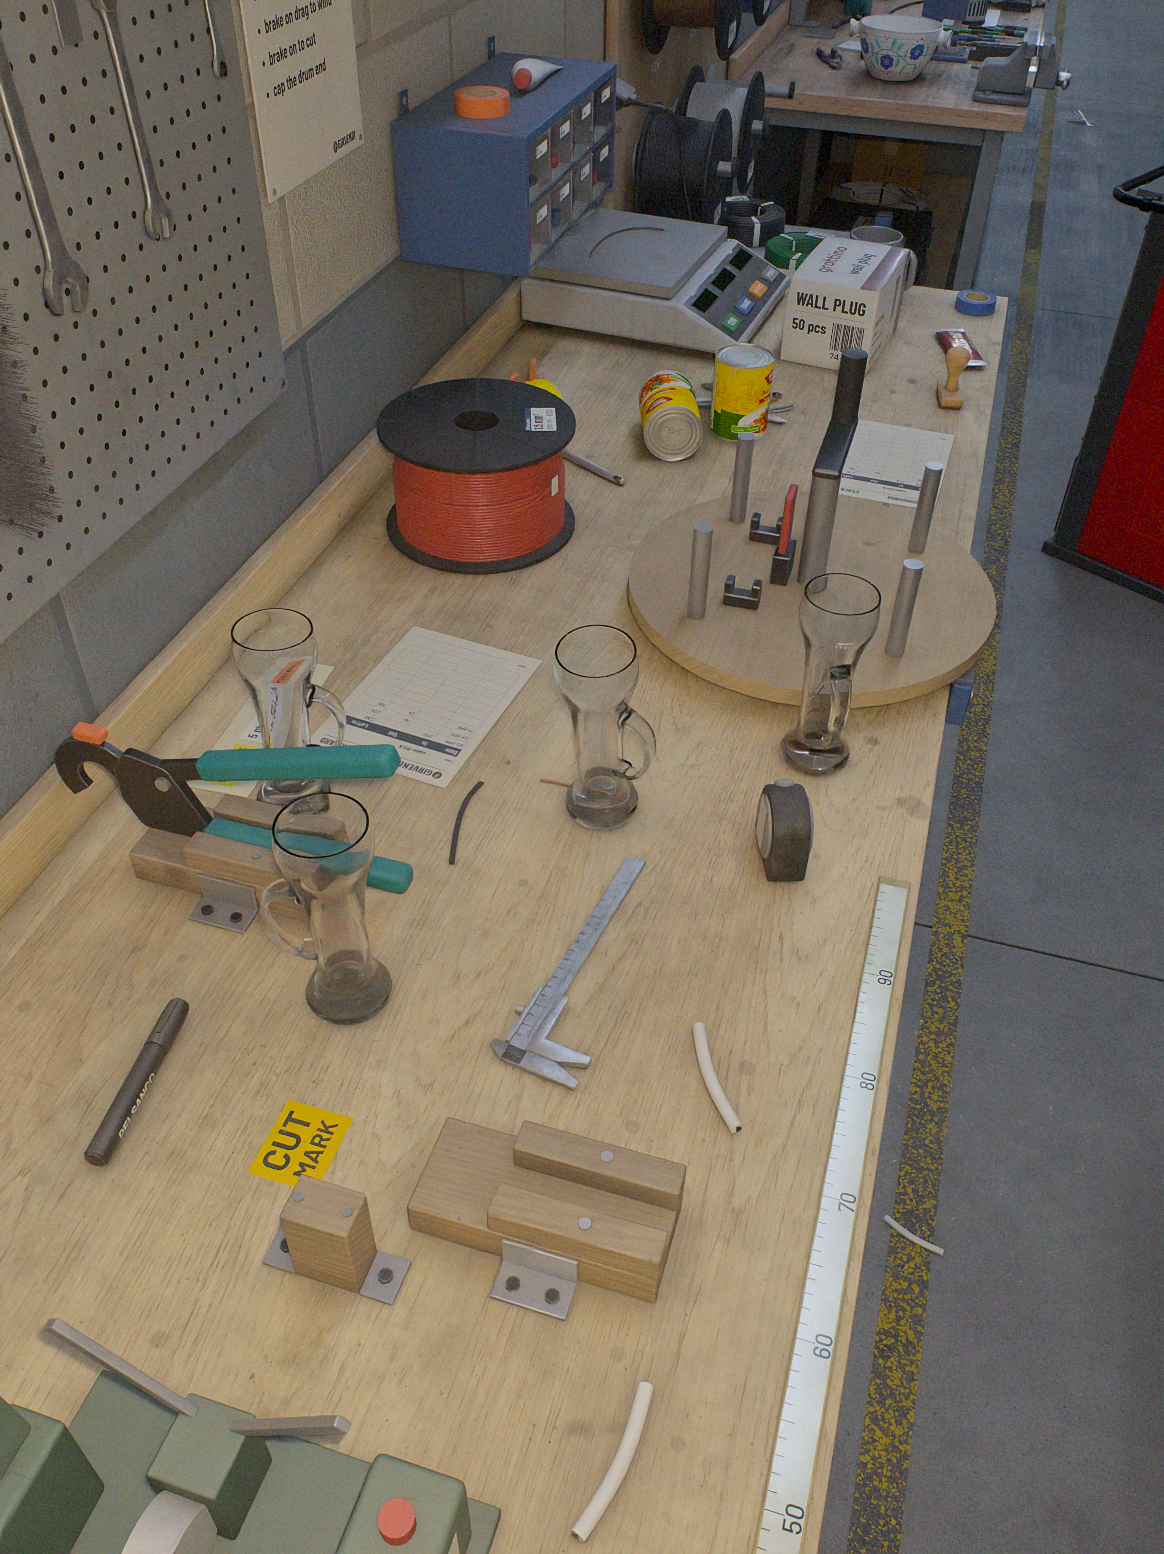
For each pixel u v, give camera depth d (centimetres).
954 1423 159.5
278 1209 82.7
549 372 179.1
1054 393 384.7
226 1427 65.6
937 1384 163.1
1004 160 563.9
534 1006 94.8
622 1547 68.2
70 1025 93.3
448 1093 89.5
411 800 112.2
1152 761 256.5
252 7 110.1
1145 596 301.8
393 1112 88.3
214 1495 63.2
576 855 107.4
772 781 114.9
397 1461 63.4
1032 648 285.1
